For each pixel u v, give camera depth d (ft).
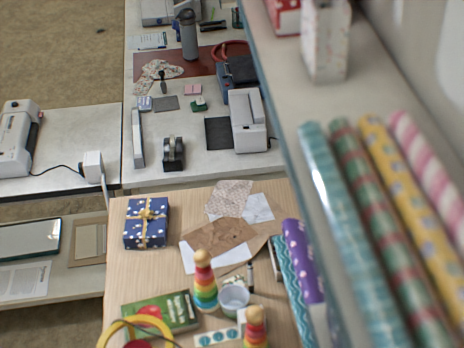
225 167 8.111
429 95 3.598
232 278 6.571
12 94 15.271
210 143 8.488
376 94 3.813
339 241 2.748
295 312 5.578
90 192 8.021
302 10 4.017
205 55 10.416
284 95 3.865
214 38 10.868
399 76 3.953
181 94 9.536
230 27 11.151
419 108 3.672
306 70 4.078
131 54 10.586
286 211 7.314
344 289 2.674
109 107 9.362
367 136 3.312
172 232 7.150
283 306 6.262
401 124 3.339
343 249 2.705
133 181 7.995
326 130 3.559
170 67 9.982
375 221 2.804
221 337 6.013
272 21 4.545
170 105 9.290
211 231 7.108
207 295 6.116
